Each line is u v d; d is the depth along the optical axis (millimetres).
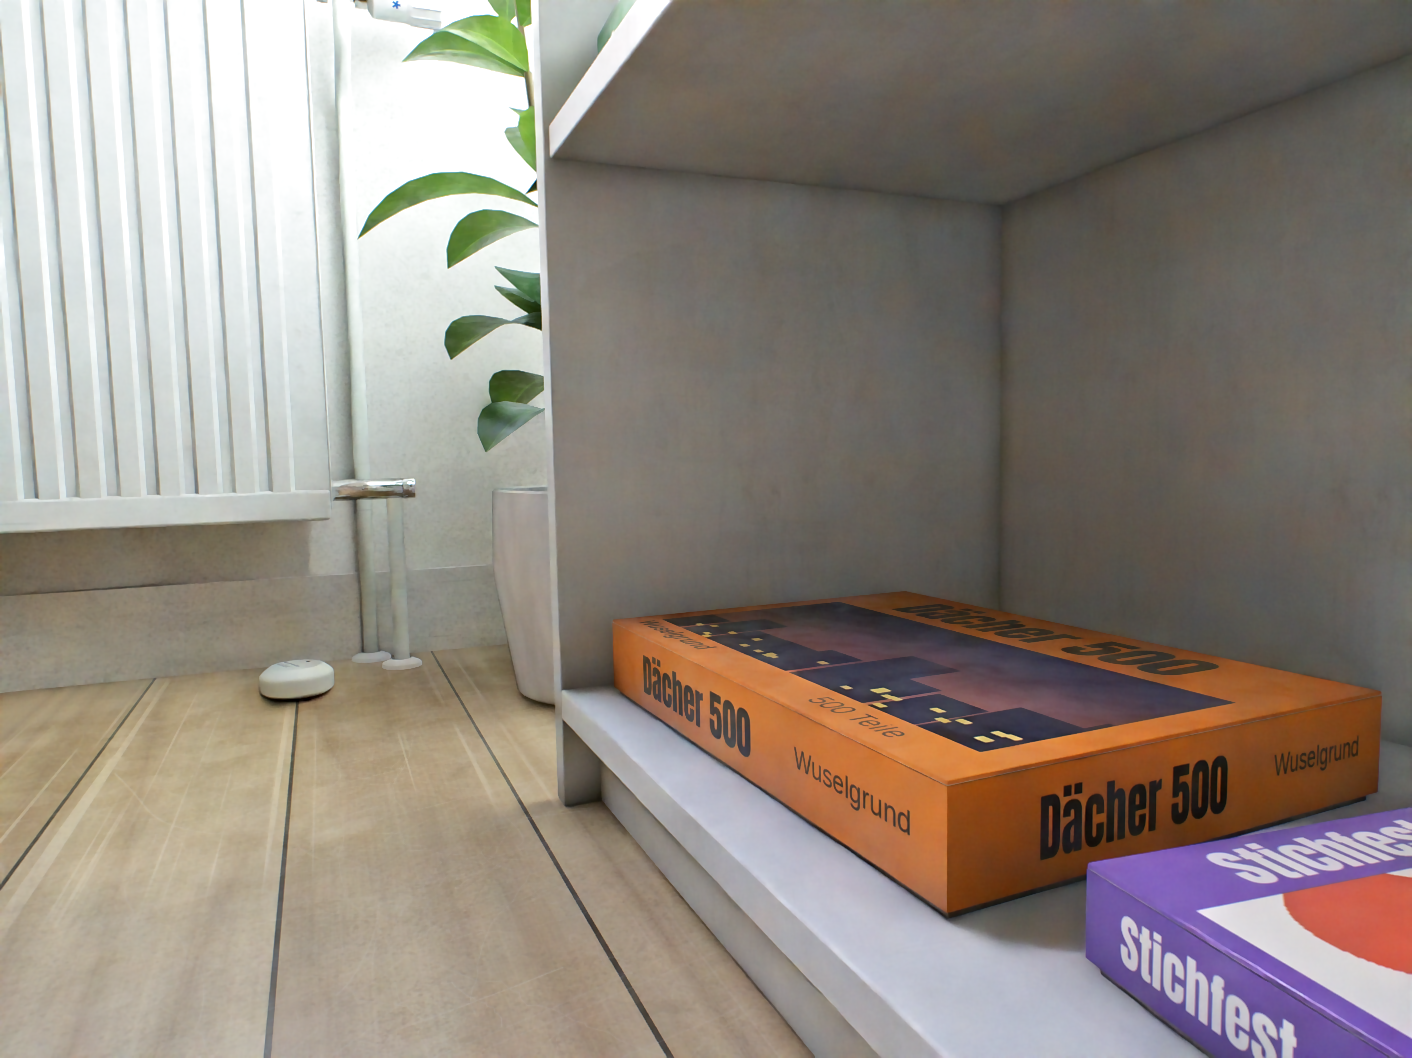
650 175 610
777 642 515
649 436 622
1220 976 225
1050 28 414
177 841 574
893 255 685
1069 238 658
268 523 1053
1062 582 681
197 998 406
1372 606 480
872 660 467
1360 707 386
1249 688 400
